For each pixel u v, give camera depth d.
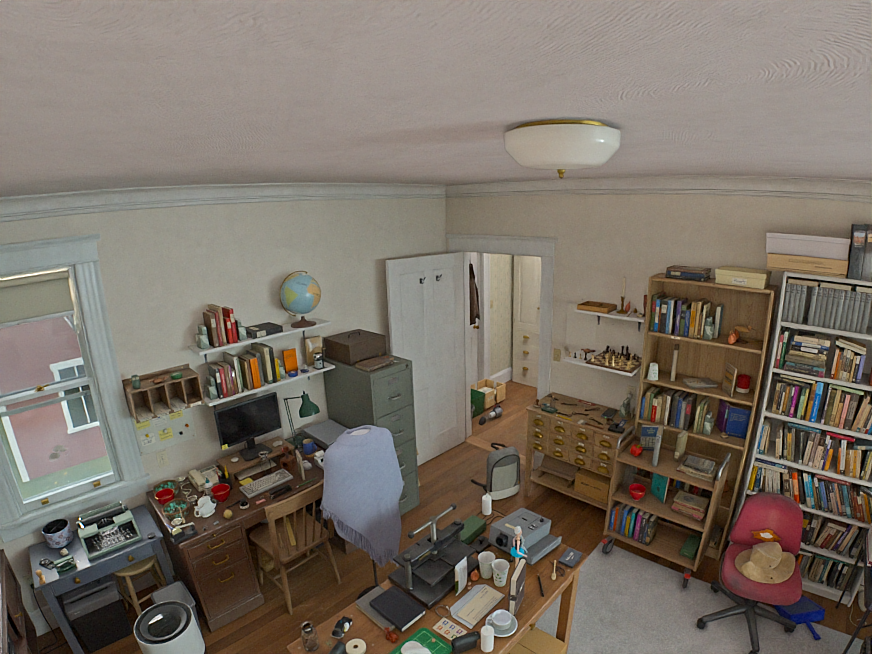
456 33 0.545
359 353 3.516
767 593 2.163
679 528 3.114
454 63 0.671
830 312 2.290
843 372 2.289
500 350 6.473
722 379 3.038
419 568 1.958
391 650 1.670
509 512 3.764
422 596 1.905
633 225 3.293
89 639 2.228
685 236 3.052
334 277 3.691
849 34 0.426
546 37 0.556
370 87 0.796
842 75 0.570
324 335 3.710
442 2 0.452
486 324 6.106
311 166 2.130
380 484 2.529
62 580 2.080
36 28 0.379
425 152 1.791
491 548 2.253
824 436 2.436
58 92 0.591
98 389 2.520
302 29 0.504
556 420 3.593
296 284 3.174
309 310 3.279
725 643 2.314
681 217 3.042
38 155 1.050
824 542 2.484
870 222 2.241
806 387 2.442
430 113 1.047
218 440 3.161
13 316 2.123
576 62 0.659
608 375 3.691
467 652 1.656
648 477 3.371
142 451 2.758
